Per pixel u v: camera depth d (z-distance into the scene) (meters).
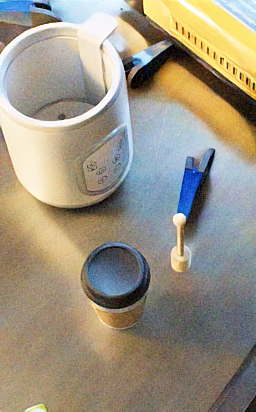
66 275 0.979
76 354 0.939
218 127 1.054
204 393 0.913
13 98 0.940
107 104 0.865
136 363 0.931
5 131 0.907
